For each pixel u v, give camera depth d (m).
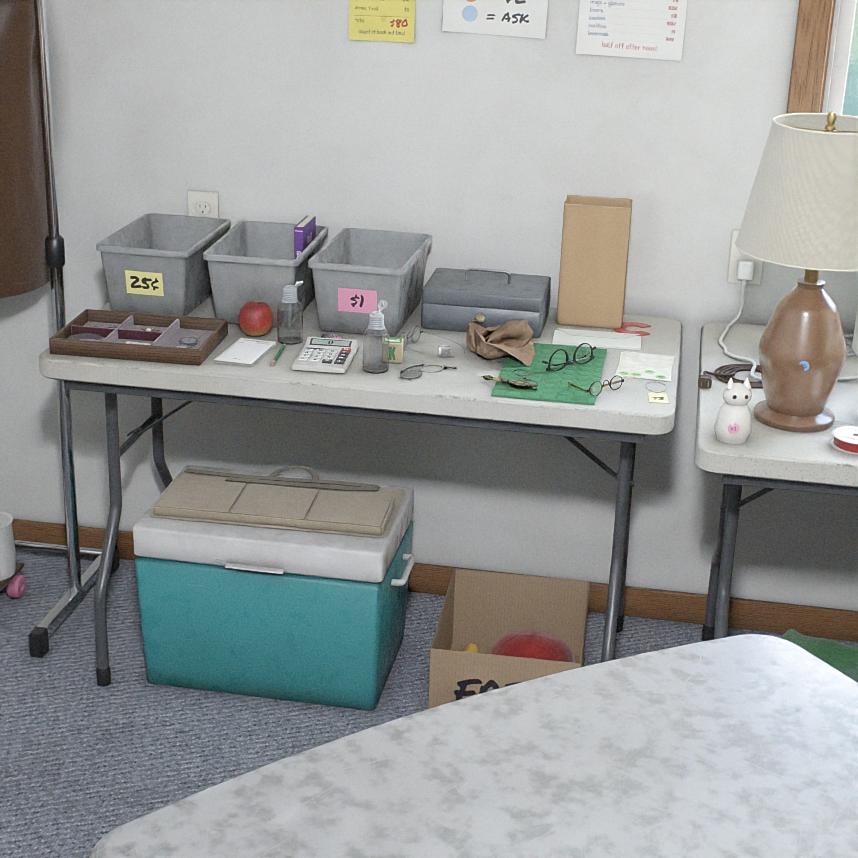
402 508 3.194
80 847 2.696
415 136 3.252
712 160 3.158
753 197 2.565
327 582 3.036
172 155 3.365
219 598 3.094
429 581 3.618
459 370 2.907
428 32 3.169
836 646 2.988
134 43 3.290
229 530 3.068
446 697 3.045
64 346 2.911
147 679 3.213
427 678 3.269
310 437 3.552
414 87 3.215
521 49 3.147
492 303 3.094
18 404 3.660
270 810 1.208
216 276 3.087
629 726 1.338
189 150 3.354
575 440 3.092
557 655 3.195
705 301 3.268
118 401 3.608
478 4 3.129
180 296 3.124
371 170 3.296
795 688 1.407
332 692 3.136
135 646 3.357
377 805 1.219
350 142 3.282
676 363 2.987
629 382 2.873
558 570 3.560
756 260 3.212
